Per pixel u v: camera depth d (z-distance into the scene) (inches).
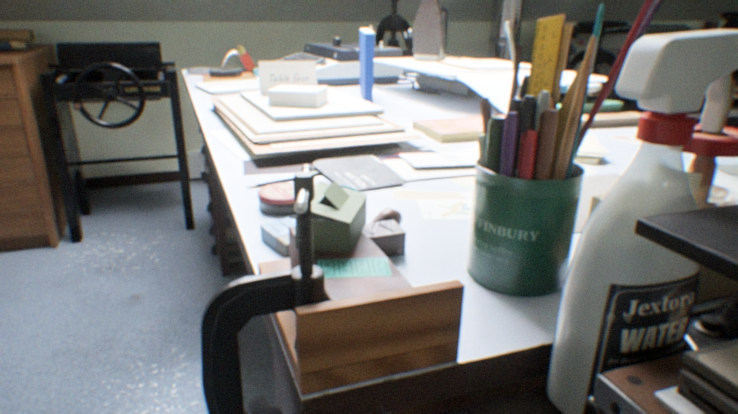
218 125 51.39
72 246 101.28
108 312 79.69
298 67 55.37
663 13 167.85
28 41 108.09
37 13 114.94
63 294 84.54
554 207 19.94
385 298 15.60
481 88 55.96
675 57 13.39
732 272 10.53
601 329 15.54
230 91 69.25
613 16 163.67
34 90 97.70
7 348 71.26
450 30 150.06
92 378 65.65
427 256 24.72
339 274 17.52
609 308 15.28
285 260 22.45
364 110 47.59
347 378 16.13
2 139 91.27
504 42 133.74
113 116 129.03
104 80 101.25
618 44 149.42
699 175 19.62
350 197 20.68
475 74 58.87
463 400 23.39
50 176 101.80
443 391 17.51
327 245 19.11
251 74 88.89
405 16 142.08
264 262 22.26
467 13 146.30
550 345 18.47
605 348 15.73
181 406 61.17
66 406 61.08
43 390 63.58
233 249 89.30
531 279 20.99
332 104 50.37
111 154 131.87
